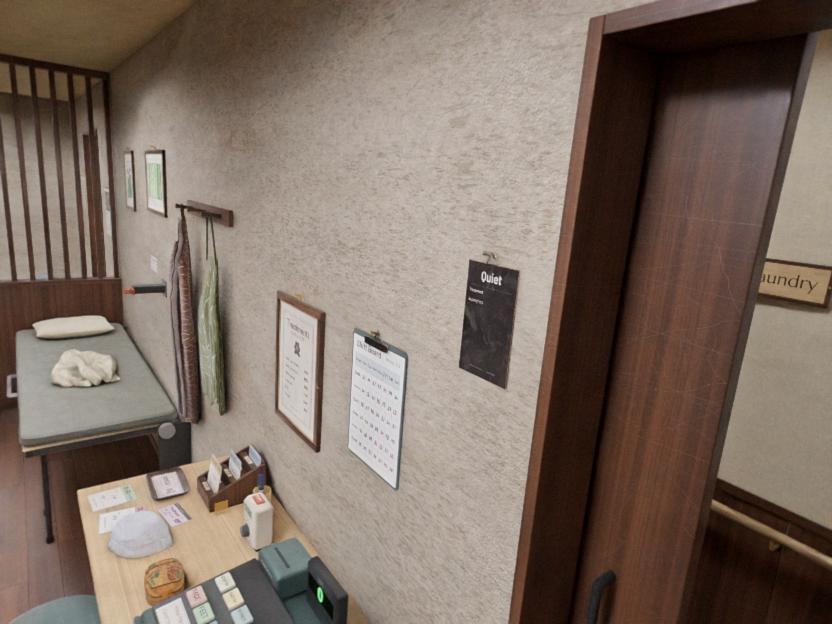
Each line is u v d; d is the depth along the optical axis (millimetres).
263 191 1681
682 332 787
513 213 839
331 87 1279
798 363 1692
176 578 1334
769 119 680
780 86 668
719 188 732
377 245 1167
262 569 1263
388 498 1208
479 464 948
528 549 854
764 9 563
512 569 901
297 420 1569
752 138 696
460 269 951
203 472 1903
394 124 1081
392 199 1107
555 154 766
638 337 844
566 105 745
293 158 1483
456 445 997
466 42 896
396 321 1129
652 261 816
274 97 1555
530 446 847
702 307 762
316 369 1427
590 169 730
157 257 3057
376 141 1139
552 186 774
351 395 1304
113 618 1272
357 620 1314
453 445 1004
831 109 1581
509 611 900
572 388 823
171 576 1332
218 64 1934
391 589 1227
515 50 812
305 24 1363
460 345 966
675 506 817
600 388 869
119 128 3742
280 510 1719
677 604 827
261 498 1535
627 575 894
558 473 853
